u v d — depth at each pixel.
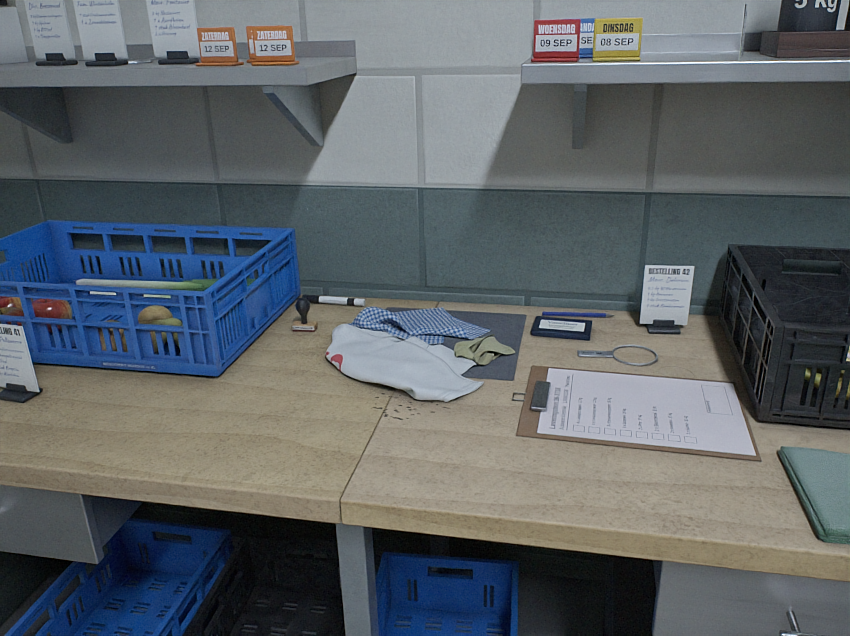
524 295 1.518
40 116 1.482
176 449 1.035
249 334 1.341
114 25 1.264
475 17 1.329
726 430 1.040
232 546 1.682
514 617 1.404
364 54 1.393
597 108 1.347
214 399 1.169
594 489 0.926
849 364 0.998
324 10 1.377
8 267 1.521
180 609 1.470
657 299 1.360
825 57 1.047
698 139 1.332
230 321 1.279
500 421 1.086
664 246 1.420
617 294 1.475
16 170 1.643
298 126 1.361
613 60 1.073
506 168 1.422
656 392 1.148
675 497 0.907
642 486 0.929
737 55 1.140
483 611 1.600
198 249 1.629
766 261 1.345
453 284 1.538
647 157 1.363
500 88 1.367
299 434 1.065
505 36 1.331
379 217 1.514
